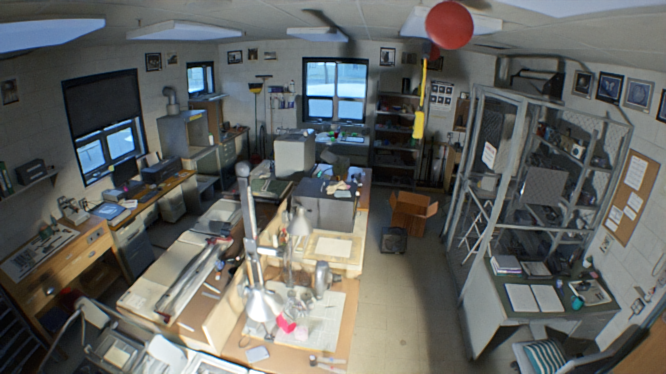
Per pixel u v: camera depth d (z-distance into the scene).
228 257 1.866
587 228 1.978
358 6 1.677
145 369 0.968
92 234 2.020
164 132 3.593
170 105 3.609
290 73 4.809
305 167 3.030
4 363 0.950
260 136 4.938
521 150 2.828
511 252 3.021
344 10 1.865
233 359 1.242
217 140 4.394
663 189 1.037
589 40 1.156
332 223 2.199
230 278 1.677
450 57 4.163
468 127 2.825
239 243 2.022
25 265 1.412
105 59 2.429
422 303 2.580
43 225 1.892
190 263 1.733
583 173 1.712
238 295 1.492
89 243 1.982
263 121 5.300
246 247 1.339
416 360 1.985
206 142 4.191
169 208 3.608
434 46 3.061
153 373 0.975
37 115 1.722
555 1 0.636
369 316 2.455
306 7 1.780
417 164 4.703
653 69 1.054
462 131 4.636
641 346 1.009
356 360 2.017
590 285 1.546
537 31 1.429
